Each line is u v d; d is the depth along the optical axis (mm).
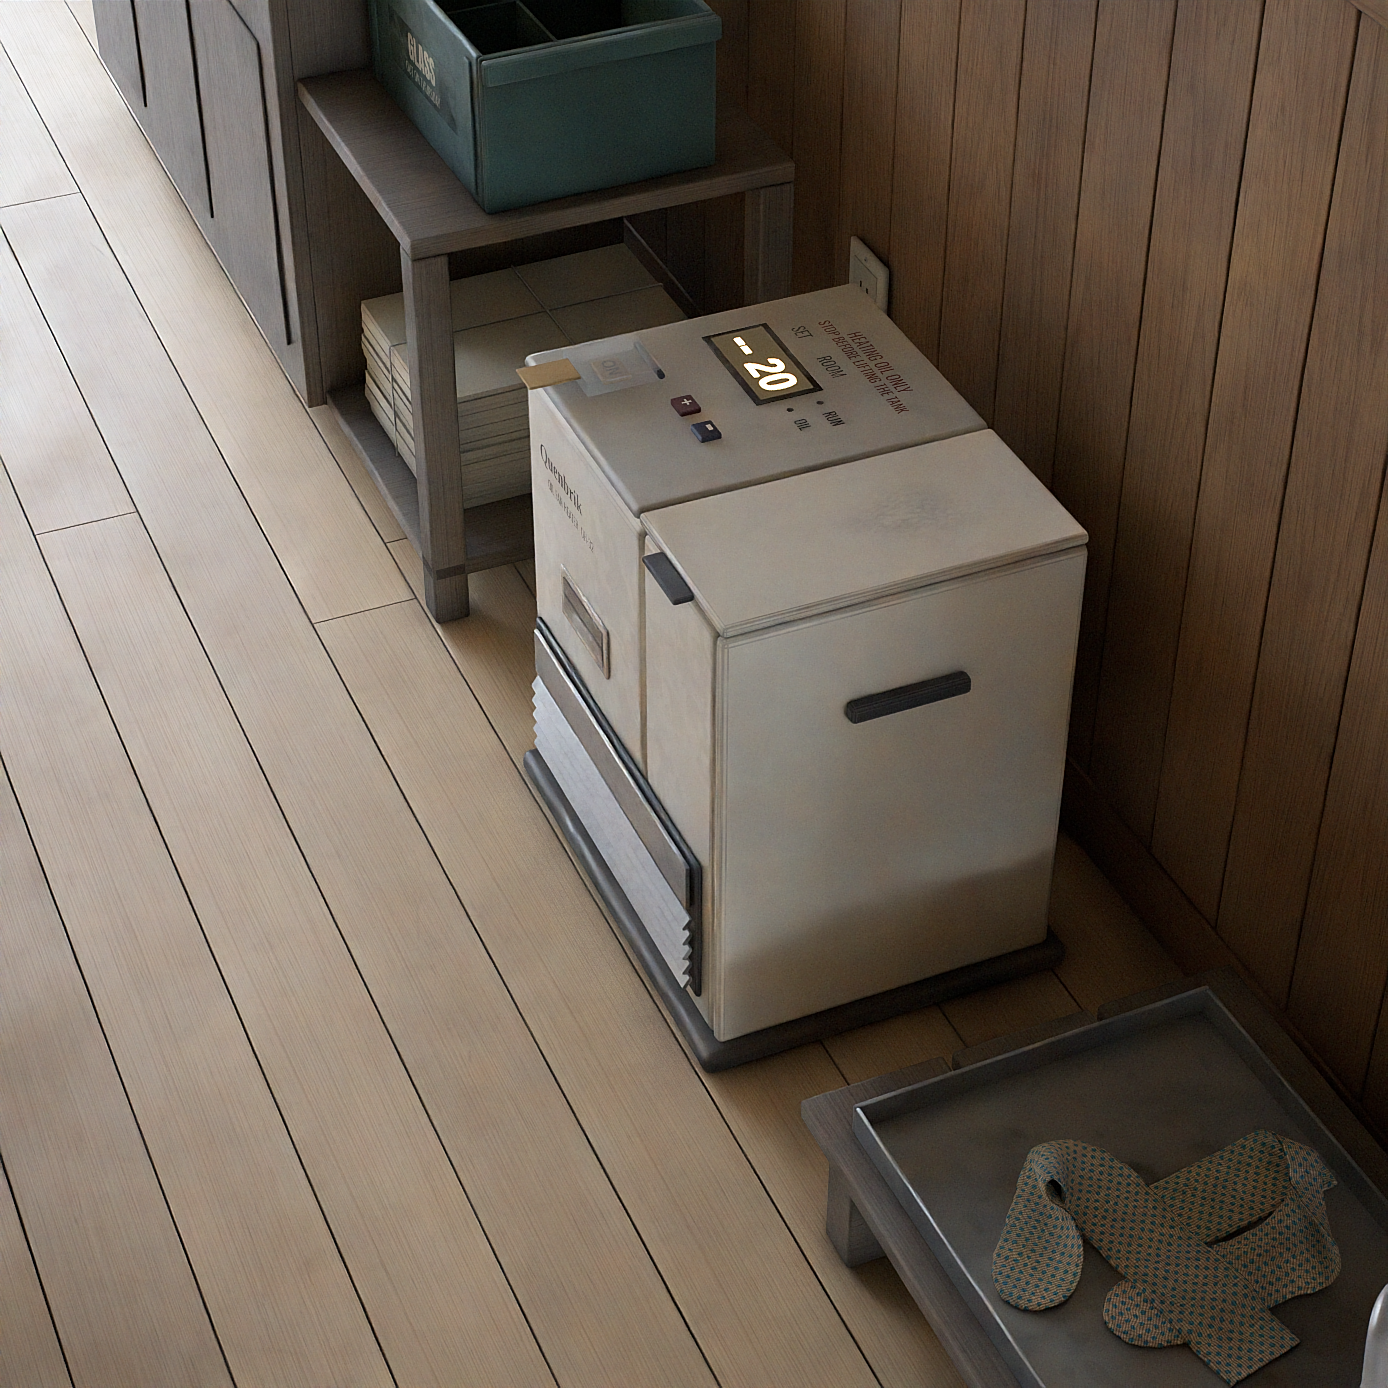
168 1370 2129
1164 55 2120
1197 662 2307
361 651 2816
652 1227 2240
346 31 2821
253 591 2893
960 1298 2027
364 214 2951
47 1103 2340
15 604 2875
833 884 2303
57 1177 2278
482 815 2624
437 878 2557
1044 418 2453
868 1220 2097
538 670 2549
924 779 2274
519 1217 2247
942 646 2194
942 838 2324
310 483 3045
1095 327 2326
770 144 2725
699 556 2164
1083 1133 2146
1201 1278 2025
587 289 2966
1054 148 2316
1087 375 2360
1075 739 2555
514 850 2586
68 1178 2277
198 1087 2356
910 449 2279
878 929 2358
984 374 2542
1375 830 2115
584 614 2399
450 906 2528
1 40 3873
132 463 3074
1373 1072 2207
